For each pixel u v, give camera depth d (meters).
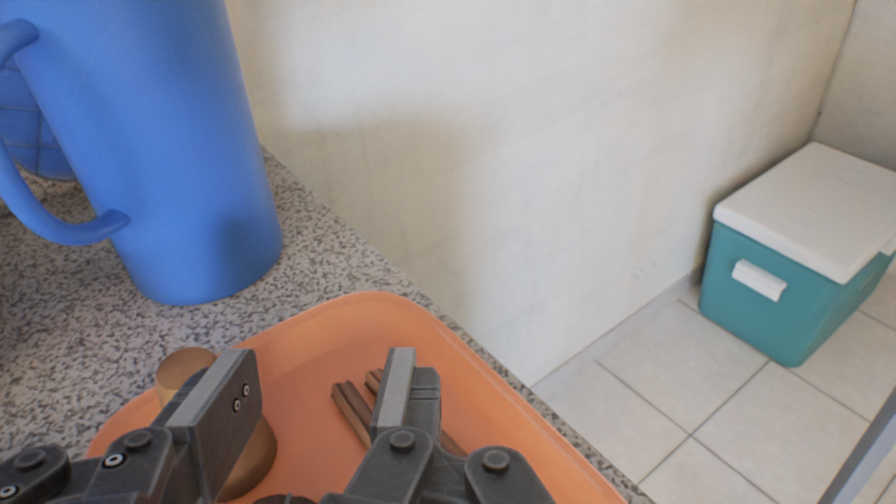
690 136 1.308
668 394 1.450
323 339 0.389
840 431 1.350
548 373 1.421
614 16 0.954
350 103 0.722
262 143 0.674
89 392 0.370
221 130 0.374
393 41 0.719
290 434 0.338
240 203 0.407
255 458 0.307
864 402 1.409
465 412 0.347
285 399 0.358
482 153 0.912
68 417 0.356
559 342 1.380
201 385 0.139
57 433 0.347
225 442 0.139
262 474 0.314
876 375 1.469
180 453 0.121
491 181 0.957
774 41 1.349
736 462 1.301
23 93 0.438
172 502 0.118
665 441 1.349
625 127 1.127
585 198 1.157
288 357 0.378
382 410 0.129
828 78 1.667
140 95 0.330
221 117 0.371
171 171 0.362
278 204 0.529
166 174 0.362
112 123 0.334
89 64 0.312
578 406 1.433
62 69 0.313
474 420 0.342
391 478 0.107
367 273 0.452
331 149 0.737
